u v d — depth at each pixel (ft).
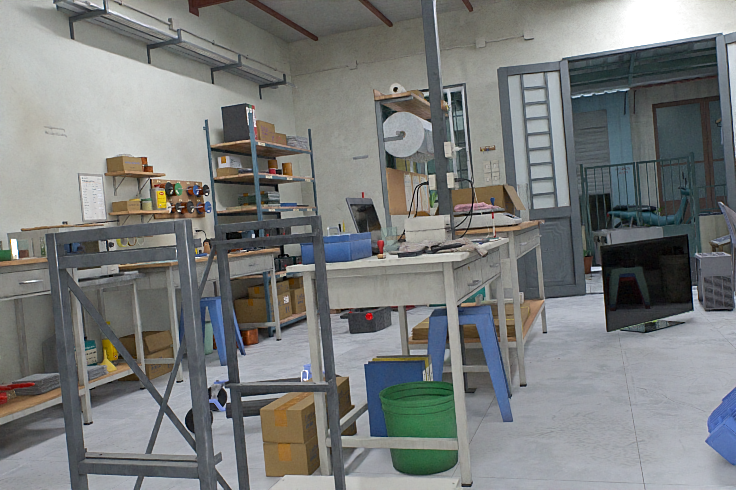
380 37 23.701
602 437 8.277
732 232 18.992
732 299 16.438
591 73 29.363
